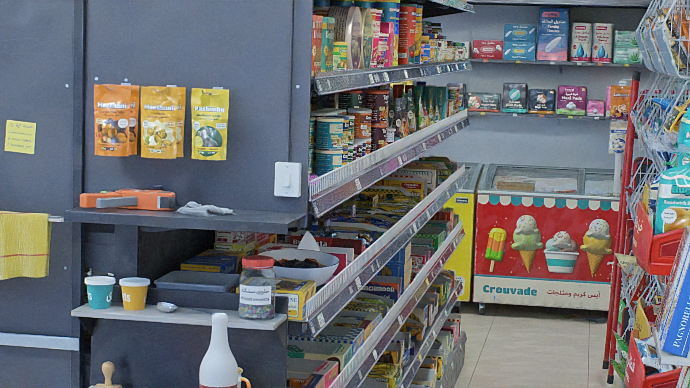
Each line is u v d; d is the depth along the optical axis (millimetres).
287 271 3494
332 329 4212
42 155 3297
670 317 2864
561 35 8774
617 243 7214
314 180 3254
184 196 3242
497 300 8574
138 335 3293
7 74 3291
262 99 3181
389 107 5185
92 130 3266
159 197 3138
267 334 3233
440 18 9190
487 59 8863
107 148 3145
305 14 3141
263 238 4021
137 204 3149
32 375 3363
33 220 3205
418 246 6042
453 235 6737
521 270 8526
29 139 3297
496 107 8899
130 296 3195
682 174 3380
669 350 2854
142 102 3139
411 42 4985
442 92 6168
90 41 3244
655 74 8955
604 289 8444
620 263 6722
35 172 3305
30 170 3306
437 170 6140
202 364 2853
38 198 3310
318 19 3255
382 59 4351
